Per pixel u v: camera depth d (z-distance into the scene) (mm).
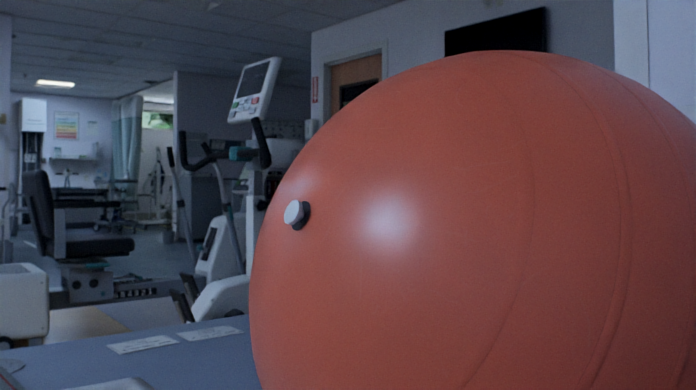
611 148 333
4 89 5218
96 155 10373
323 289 357
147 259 6151
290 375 380
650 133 349
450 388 307
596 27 3621
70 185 10321
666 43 700
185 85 8213
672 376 296
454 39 4454
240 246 3573
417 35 4876
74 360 1012
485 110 360
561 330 295
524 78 382
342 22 5679
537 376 295
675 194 323
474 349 303
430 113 375
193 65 7794
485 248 312
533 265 304
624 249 303
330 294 352
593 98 364
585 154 329
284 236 405
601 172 323
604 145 334
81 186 10448
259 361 431
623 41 741
